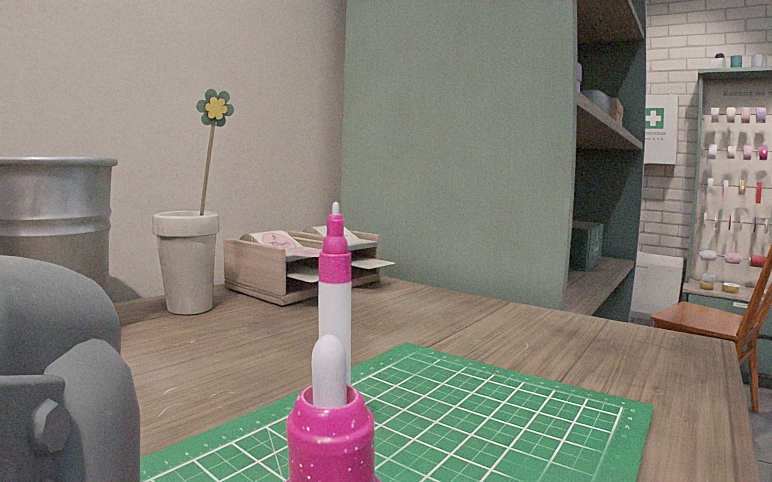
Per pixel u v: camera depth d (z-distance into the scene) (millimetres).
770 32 2094
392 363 362
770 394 1930
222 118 445
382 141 718
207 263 471
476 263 629
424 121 665
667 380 322
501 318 494
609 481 204
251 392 305
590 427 257
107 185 367
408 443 246
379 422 269
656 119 2435
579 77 835
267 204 711
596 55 1218
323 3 754
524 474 215
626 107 1181
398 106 692
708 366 344
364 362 363
